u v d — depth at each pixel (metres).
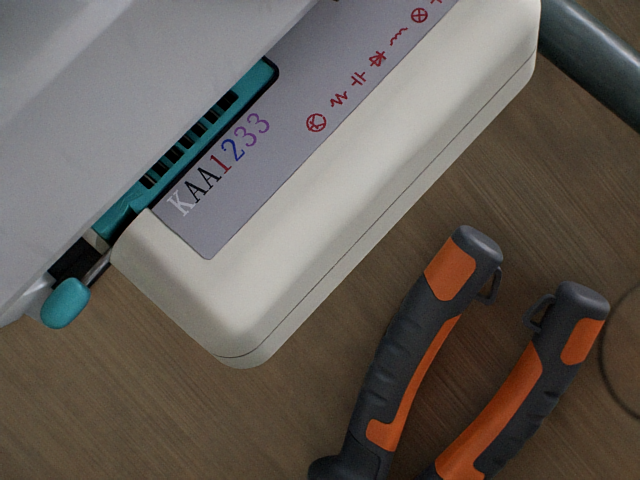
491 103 0.176
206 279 0.157
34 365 0.462
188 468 0.470
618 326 0.454
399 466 0.468
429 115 0.161
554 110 0.435
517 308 0.453
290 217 0.158
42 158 0.110
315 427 0.465
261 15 0.127
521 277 0.450
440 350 0.457
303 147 0.160
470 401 0.462
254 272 0.157
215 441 0.468
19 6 0.093
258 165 0.160
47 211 0.119
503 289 0.451
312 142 0.160
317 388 0.462
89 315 0.457
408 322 0.428
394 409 0.437
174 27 0.112
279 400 0.463
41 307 0.169
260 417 0.465
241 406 0.464
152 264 0.159
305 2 0.134
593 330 0.425
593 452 0.466
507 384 0.440
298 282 0.162
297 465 0.469
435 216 0.445
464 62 0.162
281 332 0.173
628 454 0.465
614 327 0.454
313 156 0.160
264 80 0.164
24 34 0.097
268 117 0.162
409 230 0.447
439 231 0.447
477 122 0.177
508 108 0.436
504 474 0.468
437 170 0.178
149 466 0.471
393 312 0.454
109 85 0.110
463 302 0.423
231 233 0.158
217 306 0.156
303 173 0.159
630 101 0.362
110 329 0.458
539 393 0.431
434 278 0.423
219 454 0.469
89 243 0.166
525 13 0.164
